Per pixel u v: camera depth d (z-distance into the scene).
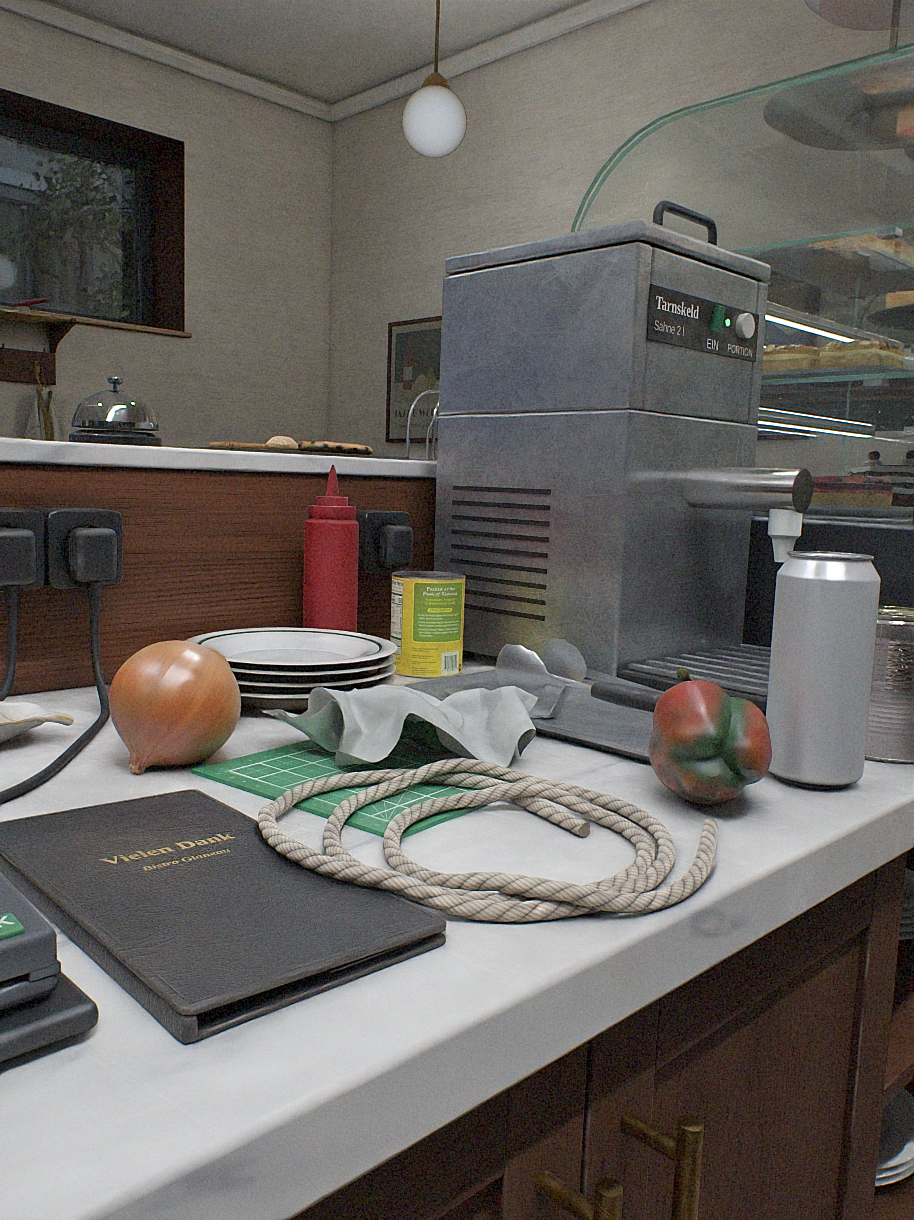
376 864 0.508
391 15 4.496
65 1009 0.336
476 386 1.048
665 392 0.947
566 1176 0.456
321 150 5.643
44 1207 0.265
